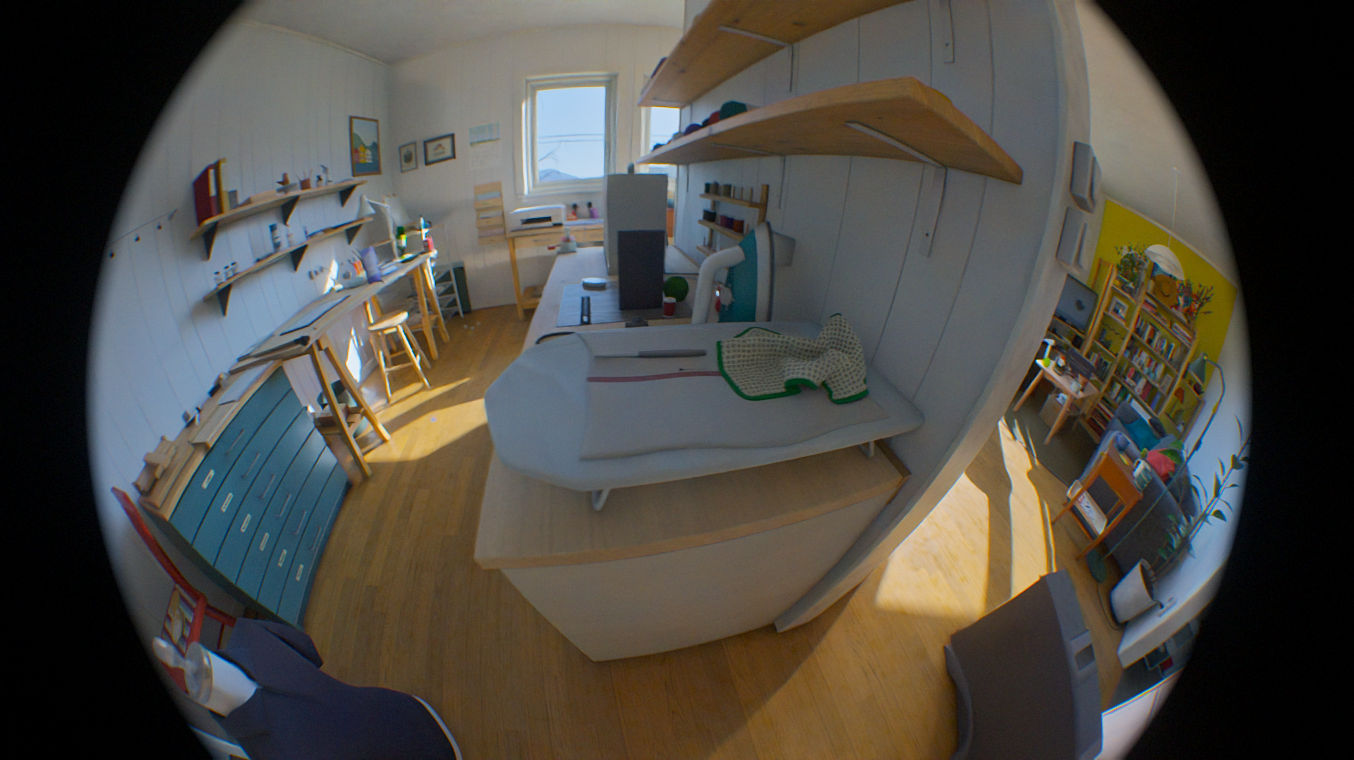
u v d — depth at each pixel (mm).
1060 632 248
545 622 806
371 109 1194
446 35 1058
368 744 184
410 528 984
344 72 697
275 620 426
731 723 582
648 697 649
